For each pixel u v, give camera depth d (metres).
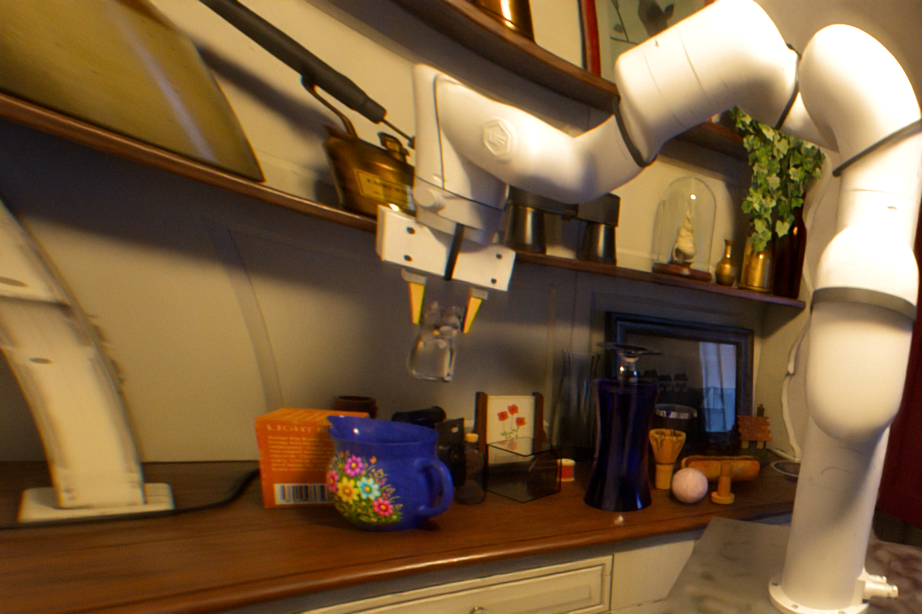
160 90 0.708
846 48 0.510
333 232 0.844
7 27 0.685
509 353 1.039
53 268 0.779
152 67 0.706
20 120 0.666
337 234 0.846
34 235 0.772
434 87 0.590
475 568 0.733
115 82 0.699
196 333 0.816
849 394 0.532
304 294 0.849
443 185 0.611
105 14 0.697
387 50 0.852
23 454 0.834
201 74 0.726
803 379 1.610
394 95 0.859
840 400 0.535
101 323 0.794
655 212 1.154
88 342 0.728
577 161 0.648
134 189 0.783
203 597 0.588
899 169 0.557
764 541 0.847
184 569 0.620
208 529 0.688
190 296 0.808
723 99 0.586
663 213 1.166
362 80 0.843
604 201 0.974
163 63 0.710
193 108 0.718
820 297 0.514
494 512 0.823
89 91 0.696
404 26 0.853
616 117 0.648
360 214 0.779
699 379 1.301
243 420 0.850
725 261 1.182
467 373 0.999
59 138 0.767
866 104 0.526
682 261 1.130
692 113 0.592
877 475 0.652
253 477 0.817
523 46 0.821
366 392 0.911
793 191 1.146
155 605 0.579
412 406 0.955
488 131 0.582
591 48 0.940
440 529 0.744
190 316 0.811
